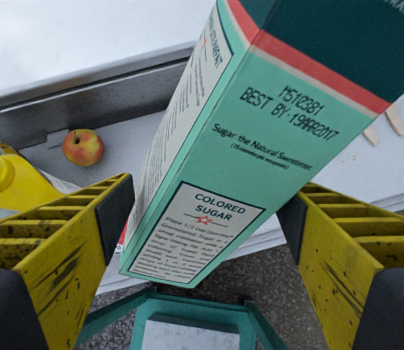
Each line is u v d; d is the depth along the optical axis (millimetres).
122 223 98
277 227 386
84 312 69
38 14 391
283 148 68
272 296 1158
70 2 395
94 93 393
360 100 59
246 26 56
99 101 413
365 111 61
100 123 470
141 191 116
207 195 80
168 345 844
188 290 1187
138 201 116
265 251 1220
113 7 386
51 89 365
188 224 90
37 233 65
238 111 60
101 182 98
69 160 398
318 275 67
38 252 51
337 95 58
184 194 80
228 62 61
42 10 393
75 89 381
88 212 72
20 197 268
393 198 406
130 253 107
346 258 53
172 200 82
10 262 57
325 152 69
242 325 938
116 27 373
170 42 358
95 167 433
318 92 57
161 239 97
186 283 123
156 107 469
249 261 1211
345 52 51
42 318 51
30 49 370
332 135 65
